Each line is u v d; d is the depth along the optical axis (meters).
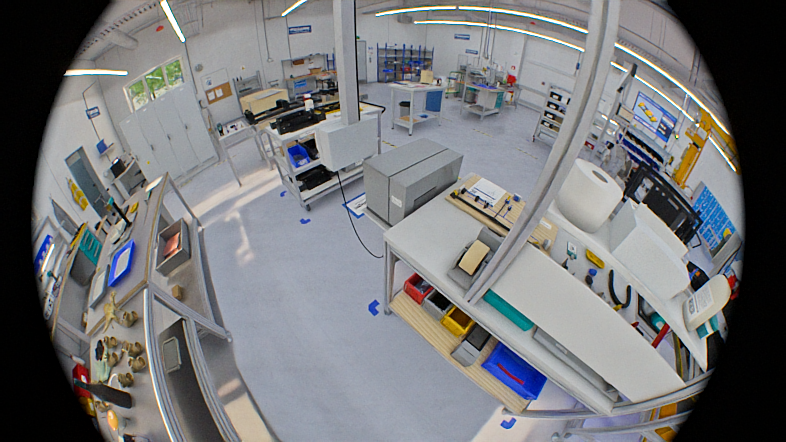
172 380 0.522
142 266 0.593
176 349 0.649
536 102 6.739
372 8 5.771
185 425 0.373
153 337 0.434
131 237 0.718
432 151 0.985
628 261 0.230
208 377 0.634
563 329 0.366
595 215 0.276
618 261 0.235
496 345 1.026
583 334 0.317
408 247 0.751
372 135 0.665
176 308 0.732
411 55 8.687
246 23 3.532
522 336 0.504
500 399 0.798
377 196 0.963
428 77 3.438
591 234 0.304
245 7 3.091
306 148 1.841
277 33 4.475
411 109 3.240
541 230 0.792
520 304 0.457
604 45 0.093
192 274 1.297
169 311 1.019
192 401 0.490
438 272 0.679
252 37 4.018
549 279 0.358
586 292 0.289
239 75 4.601
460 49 7.718
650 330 0.366
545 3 2.831
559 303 0.355
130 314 0.402
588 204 0.278
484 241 0.717
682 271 0.115
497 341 1.053
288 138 1.496
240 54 4.149
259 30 3.998
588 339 0.307
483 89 3.991
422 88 3.030
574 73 4.670
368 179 0.945
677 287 0.124
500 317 0.556
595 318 0.281
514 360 0.949
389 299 1.221
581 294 0.300
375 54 7.535
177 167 2.572
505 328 0.529
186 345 0.696
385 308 1.376
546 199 0.279
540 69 5.696
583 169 0.283
